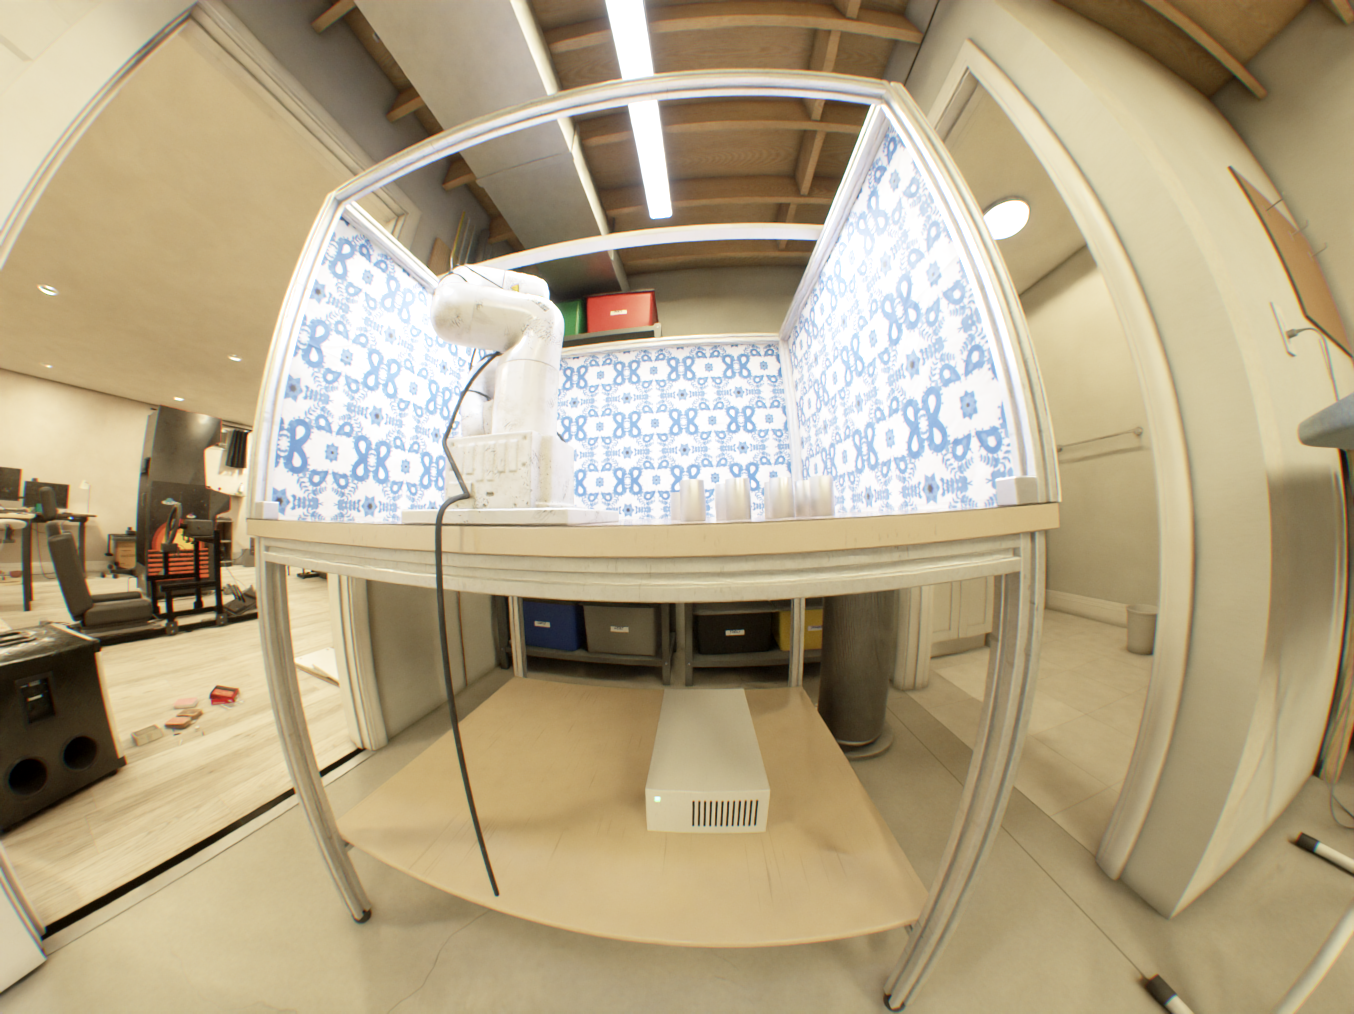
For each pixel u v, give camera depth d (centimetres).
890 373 49.6
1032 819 36.8
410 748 82.6
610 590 25.9
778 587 24.4
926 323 38.0
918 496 44.3
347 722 78.3
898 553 23.3
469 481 30.6
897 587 23.1
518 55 54.0
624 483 112.9
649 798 45.2
